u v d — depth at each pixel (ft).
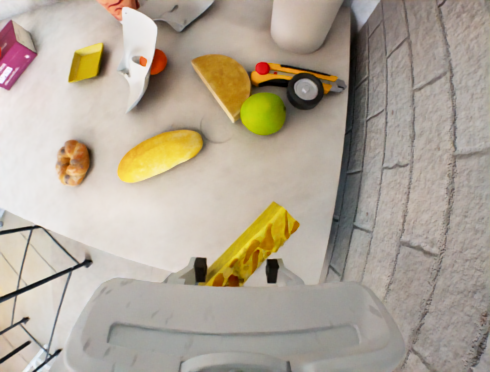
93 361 0.210
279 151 1.110
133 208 1.100
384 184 0.933
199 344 0.288
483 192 0.403
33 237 4.044
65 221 1.097
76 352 0.215
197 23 1.138
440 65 0.583
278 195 1.102
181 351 0.270
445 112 0.570
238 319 0.341
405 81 0.815
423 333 0.480
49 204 1.100
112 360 0.221
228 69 1.033
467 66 0.457
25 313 3.959
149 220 1.098
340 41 1.134
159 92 1.122
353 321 0.331
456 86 0.513
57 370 0.200
